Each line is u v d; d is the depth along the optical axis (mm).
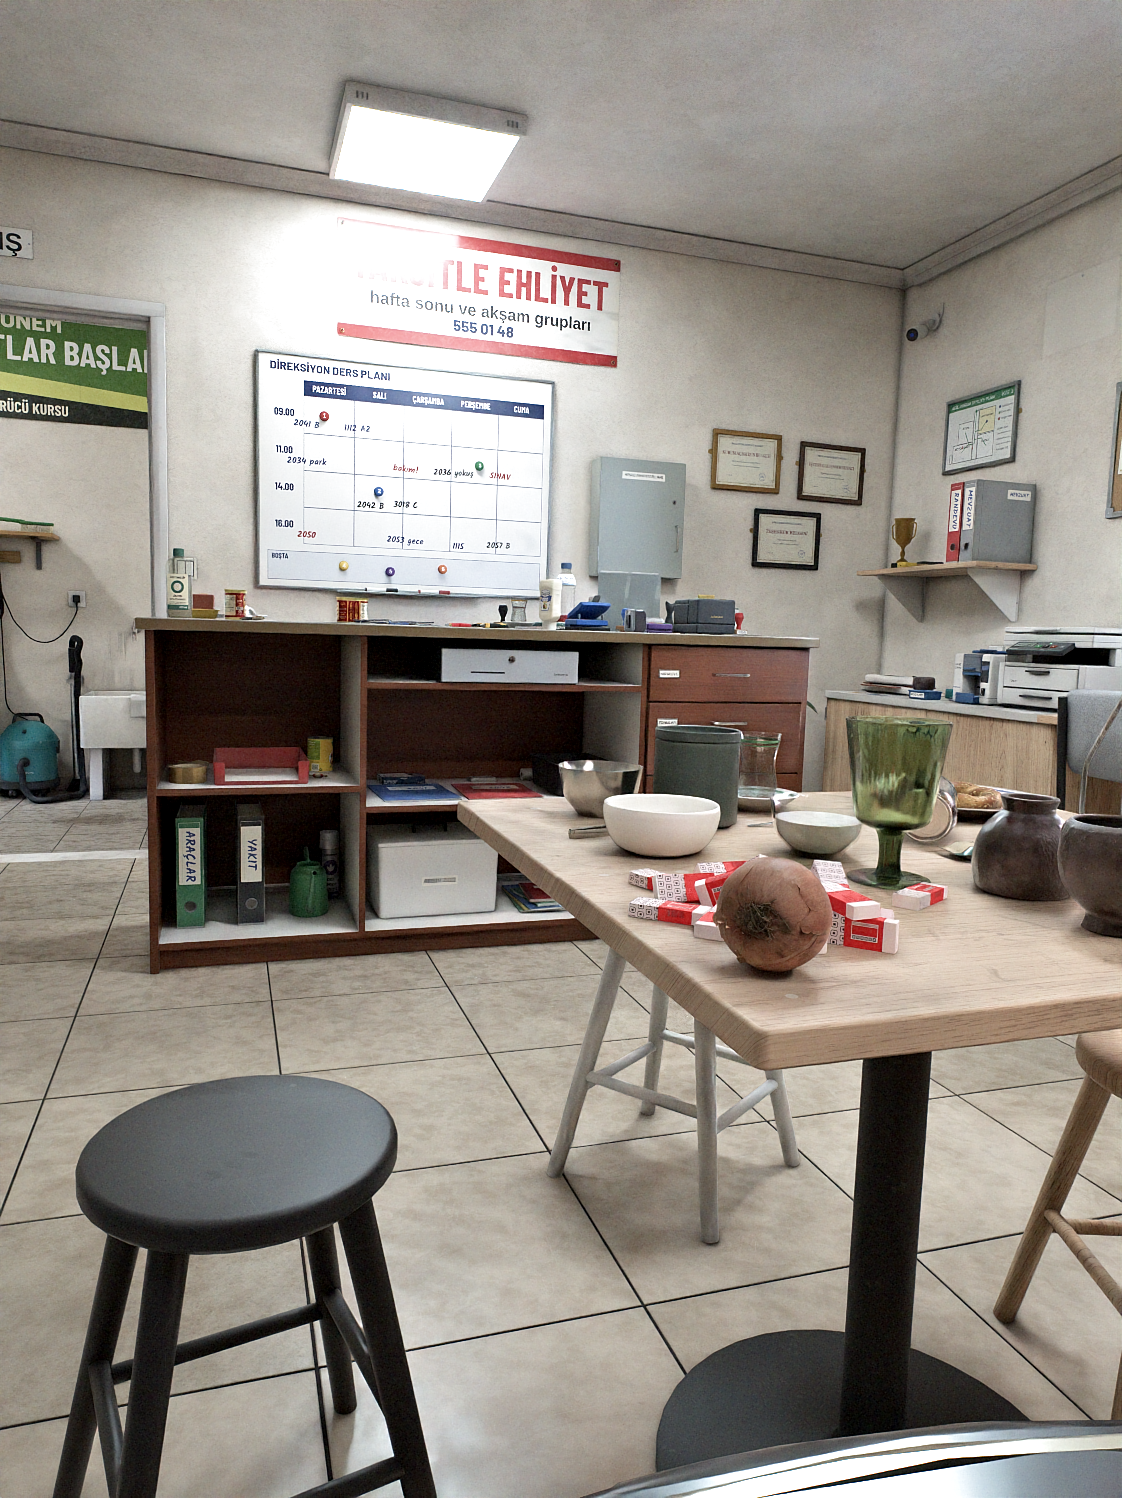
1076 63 3060
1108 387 3752
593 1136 1926
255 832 2914
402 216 4118
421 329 4188
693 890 838
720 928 677
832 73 3153
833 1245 1601
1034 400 4094
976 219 4199
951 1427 204
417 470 4242
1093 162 3678
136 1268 1493
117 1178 903
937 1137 1963
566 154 3738
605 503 4407
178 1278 863
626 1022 2500
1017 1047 2417
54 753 5446
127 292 3843
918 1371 1313
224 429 4004
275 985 2684
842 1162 1858
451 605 4365
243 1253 1536
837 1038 590
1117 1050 1261
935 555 4672
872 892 901
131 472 5591
